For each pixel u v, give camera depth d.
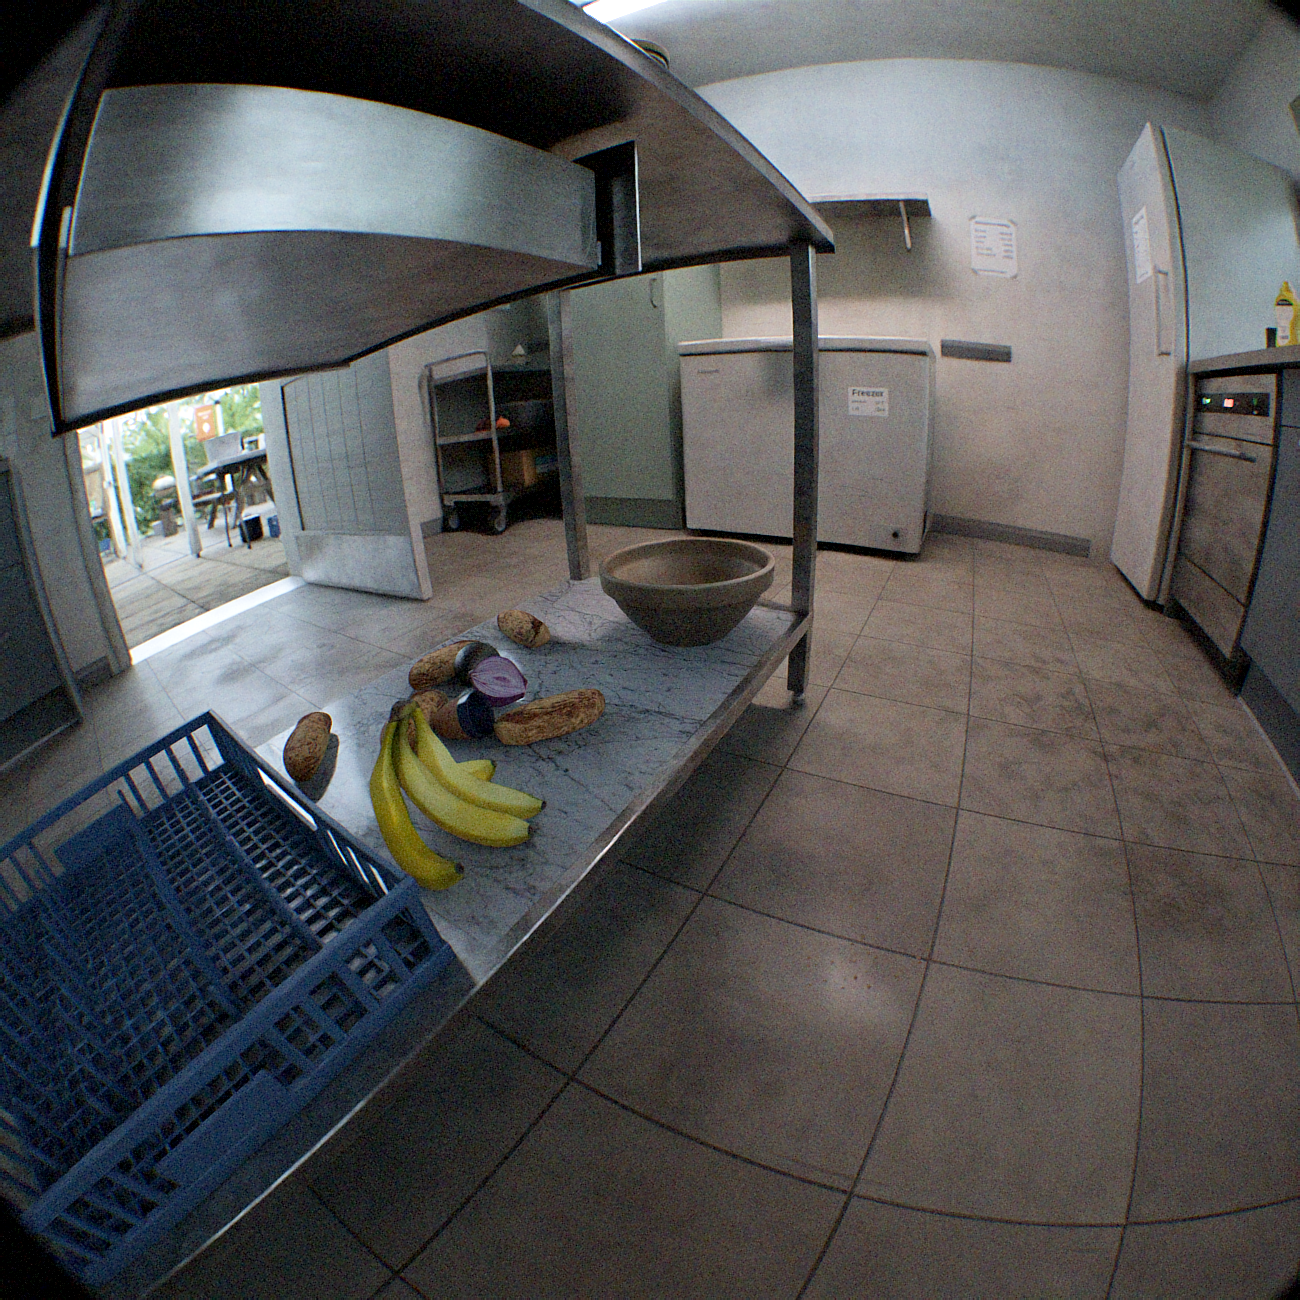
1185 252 0.905
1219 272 0.861
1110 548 2.016
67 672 1.009
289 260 0.218
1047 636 1.333
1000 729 0.958
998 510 2.237
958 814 0.764
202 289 0.198
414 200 0.238
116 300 0.143
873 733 0.982
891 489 1.876
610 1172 0.340
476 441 2.899
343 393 1.548
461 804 0.479
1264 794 0.636
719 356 1.957
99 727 0.993
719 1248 0.266
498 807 0.500
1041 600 1.589
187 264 0.157
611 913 0.643
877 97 1.536
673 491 2.383
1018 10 0.725
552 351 1.006
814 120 1.733
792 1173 0.333
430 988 0.340
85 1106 0.116
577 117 0.310
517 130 0.317
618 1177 0.335
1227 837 0.582
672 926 0.623
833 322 2.227
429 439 2.604
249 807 0.495
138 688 1.225
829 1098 0.403
